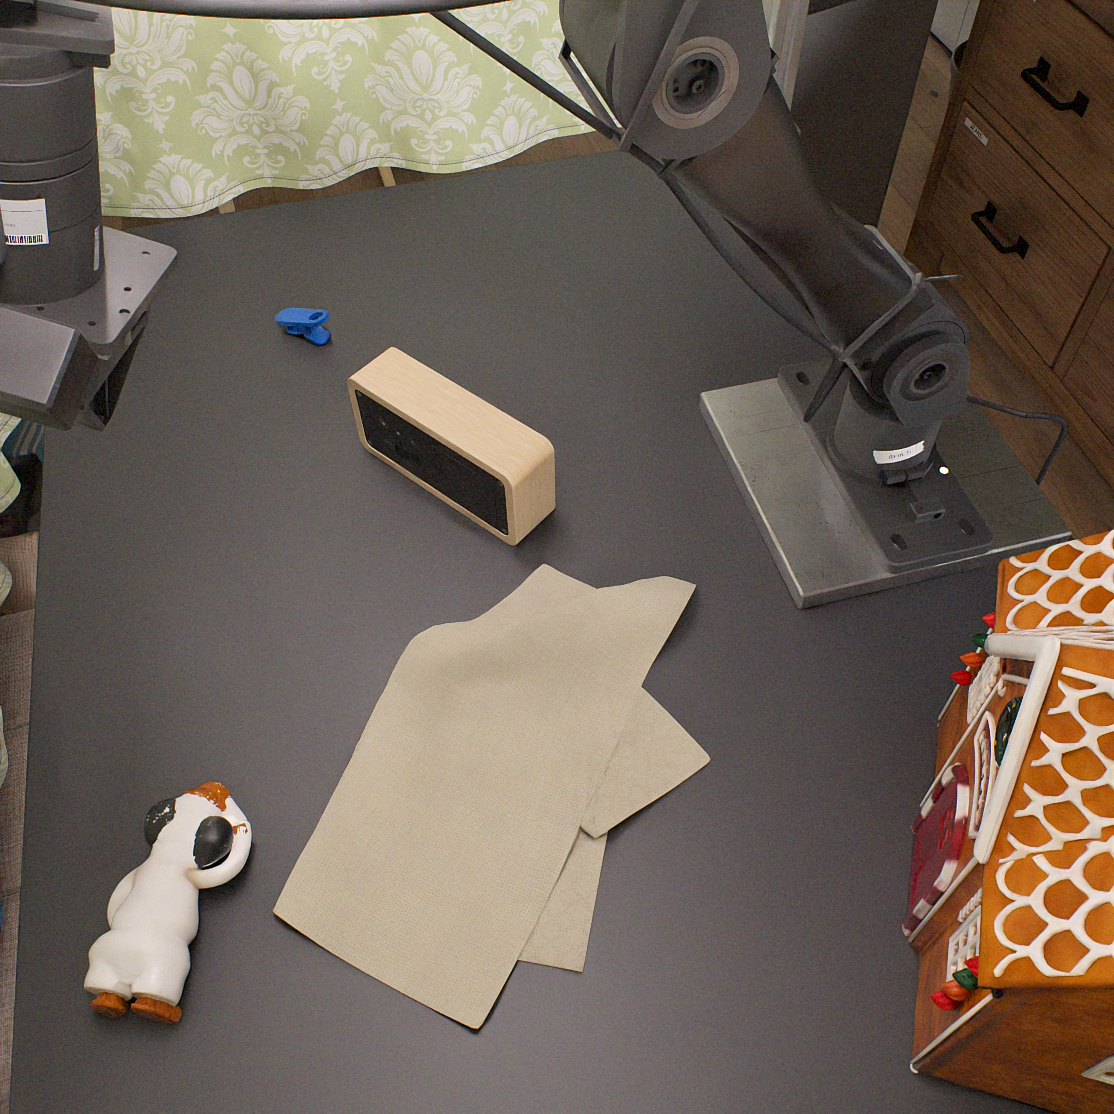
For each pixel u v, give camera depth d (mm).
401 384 691
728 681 631
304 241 904
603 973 529
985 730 470
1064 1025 395
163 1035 514
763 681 631
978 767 468
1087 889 370
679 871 560
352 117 927
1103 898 364
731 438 731
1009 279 1804
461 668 600
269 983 528
